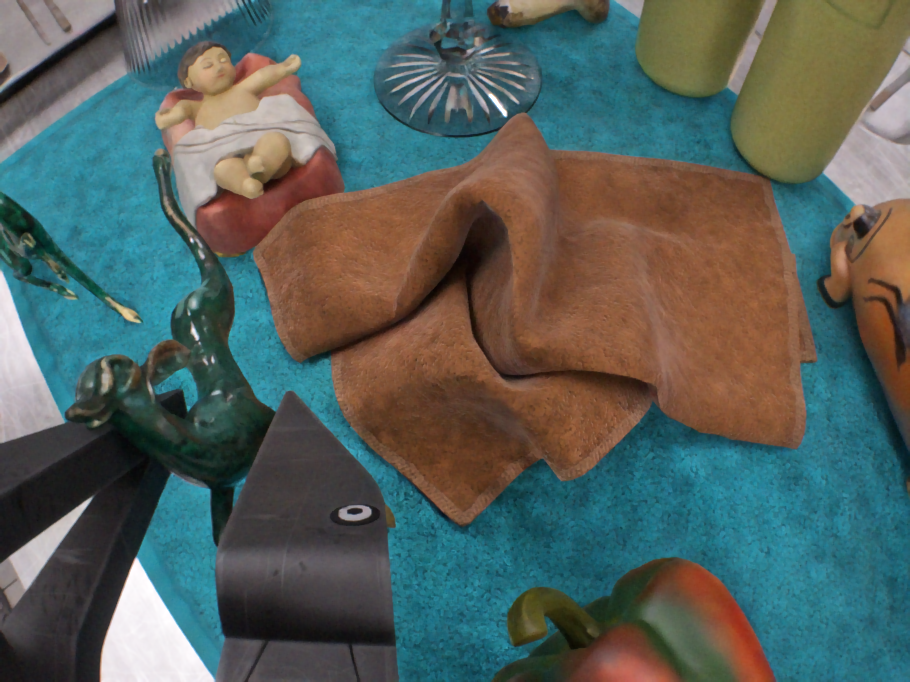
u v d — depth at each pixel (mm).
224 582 70
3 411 250
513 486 235
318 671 67
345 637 70
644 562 224
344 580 71
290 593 70
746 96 259
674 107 300
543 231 211
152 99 308
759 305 253
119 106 307
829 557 222
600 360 205
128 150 295
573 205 275
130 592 224
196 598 220
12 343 262
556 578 223
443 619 218
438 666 212
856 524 226
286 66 263
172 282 267
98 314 262
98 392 105
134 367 115
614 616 188
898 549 221
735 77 315
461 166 280
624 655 147
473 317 233
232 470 126
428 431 235
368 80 307
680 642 155
